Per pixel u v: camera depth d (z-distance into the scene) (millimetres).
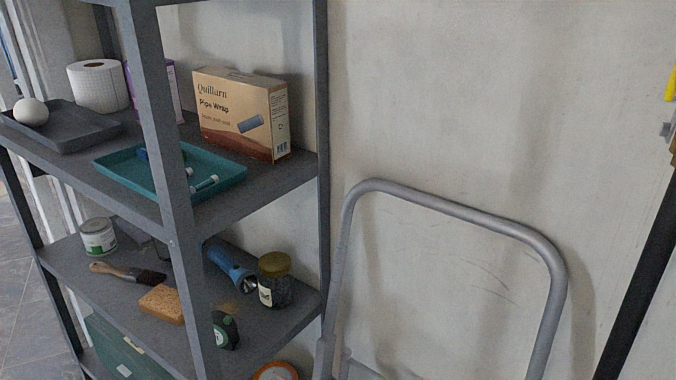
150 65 520
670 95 415
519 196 660
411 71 688
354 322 1012
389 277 889
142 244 1174
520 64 589
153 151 572
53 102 1051
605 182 582
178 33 995
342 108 797
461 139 681
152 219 664
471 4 598
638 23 499
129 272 1061
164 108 551
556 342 717
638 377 657
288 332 927
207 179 734
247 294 1022
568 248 646
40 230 2792
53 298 1209
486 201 696
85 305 1500
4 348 1999
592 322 667
